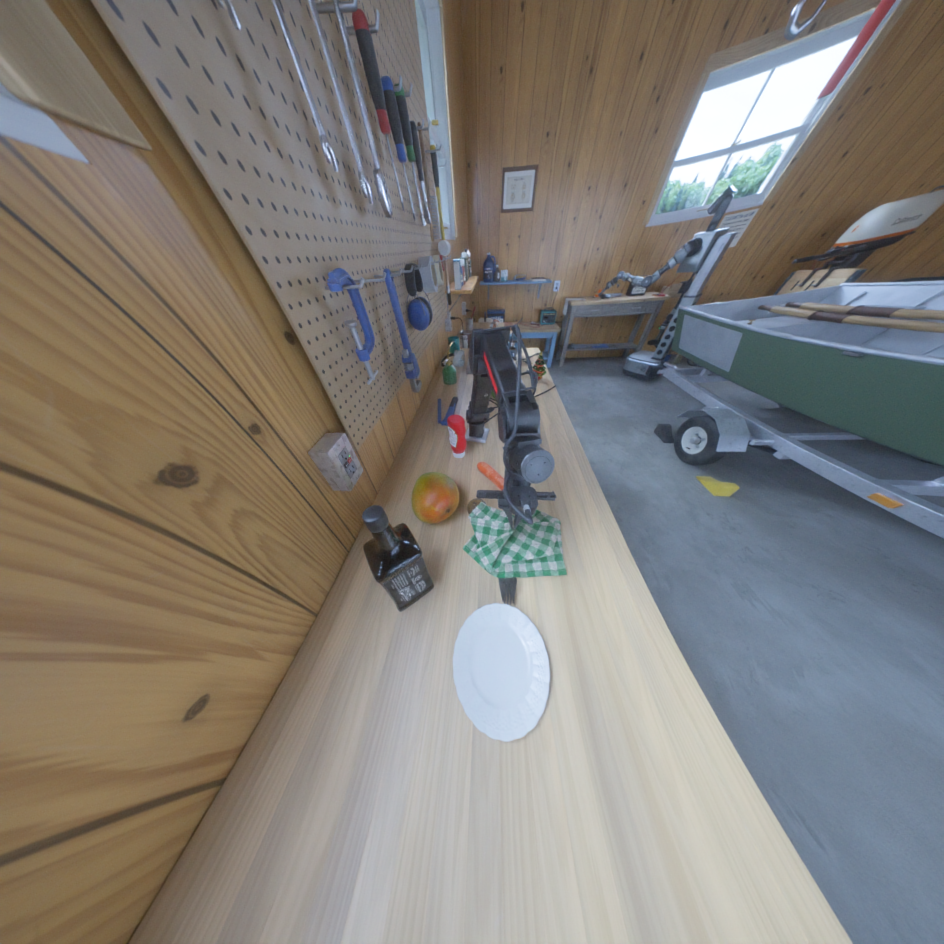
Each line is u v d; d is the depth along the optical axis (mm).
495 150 2835
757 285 3539
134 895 319
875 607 1352
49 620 233
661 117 2735
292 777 366
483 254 3345
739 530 1631
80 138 258
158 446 272
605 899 312
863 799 967
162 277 283
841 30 2657
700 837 337
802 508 1764
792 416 2592
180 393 287
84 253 246
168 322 283
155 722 296
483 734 377
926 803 984
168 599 287
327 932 308
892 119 2880
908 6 2604
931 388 1262
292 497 425
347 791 354
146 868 322
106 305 251
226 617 339
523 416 422
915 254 3462
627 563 561
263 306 378
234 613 348
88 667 252
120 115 269
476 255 3355
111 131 262
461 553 585
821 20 2568
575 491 727
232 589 342
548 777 354
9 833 244
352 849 330
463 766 359
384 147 749
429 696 406
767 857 337
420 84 1125
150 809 311
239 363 342
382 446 765
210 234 326
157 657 287
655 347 4031
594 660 435
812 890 330
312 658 448
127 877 310
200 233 317
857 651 1223
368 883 318
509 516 515
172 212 298
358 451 627
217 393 318
